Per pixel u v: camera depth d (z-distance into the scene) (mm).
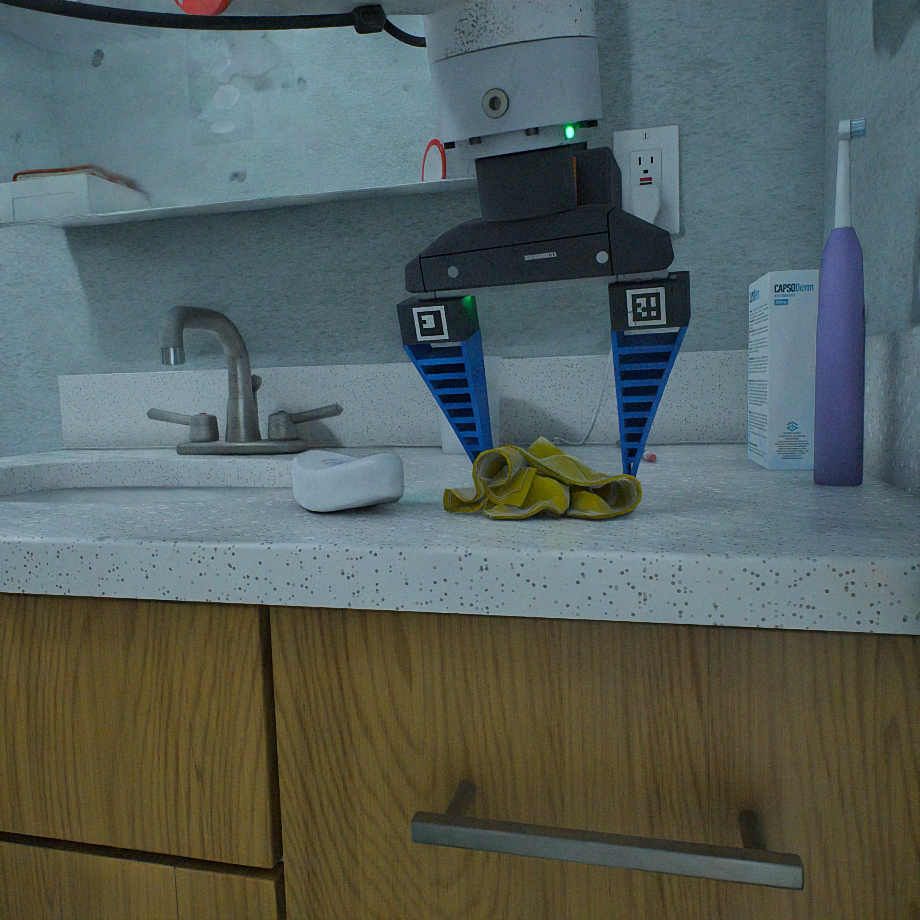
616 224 361
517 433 882
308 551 364
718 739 338
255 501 508
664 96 825
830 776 328
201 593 381
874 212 611
